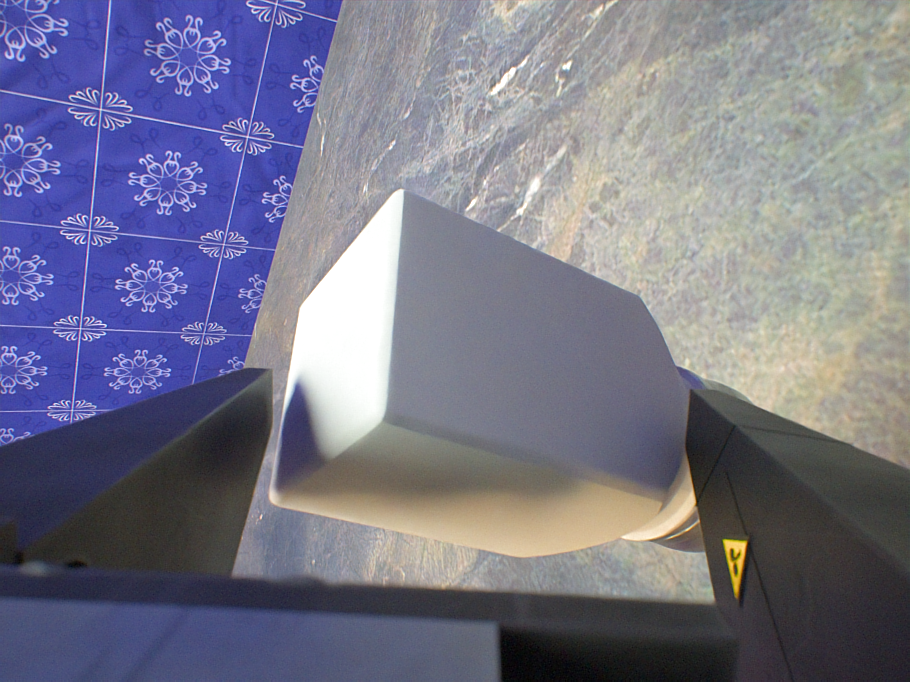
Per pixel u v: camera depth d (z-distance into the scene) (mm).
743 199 257
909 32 211
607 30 320
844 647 76
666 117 289
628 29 309
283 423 137
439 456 110
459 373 111
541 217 357
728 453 112
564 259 340
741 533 105
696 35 277
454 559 417
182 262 707
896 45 214
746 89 257
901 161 211
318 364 129
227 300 758
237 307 768
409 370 106
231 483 114
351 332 119
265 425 131
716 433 117
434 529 141
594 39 327
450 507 130
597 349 132
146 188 643
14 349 705
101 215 645
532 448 113
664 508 145
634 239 302
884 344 213
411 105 483
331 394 118
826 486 86
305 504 130
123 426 97
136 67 574
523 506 128
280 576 688
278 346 718
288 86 628
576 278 138
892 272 212
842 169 226
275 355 726
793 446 100
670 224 285
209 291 742
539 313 128
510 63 384
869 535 72
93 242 660
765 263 248
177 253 699
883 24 217
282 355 706
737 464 108
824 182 231
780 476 93
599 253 320
